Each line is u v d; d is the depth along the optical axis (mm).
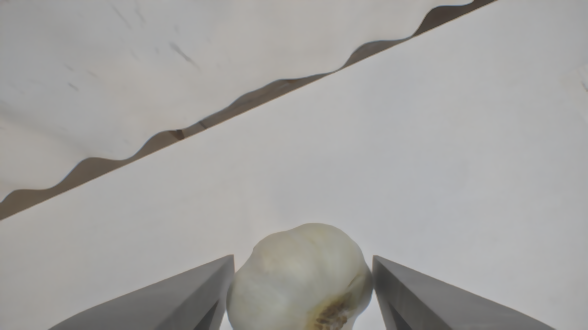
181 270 423
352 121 442
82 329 80
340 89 450
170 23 291
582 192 409
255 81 438
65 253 435
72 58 286
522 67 440
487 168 421
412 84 445
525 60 441
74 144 393
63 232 440
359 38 440
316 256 115
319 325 119
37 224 444
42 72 285
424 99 441
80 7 241
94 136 379
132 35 284
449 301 95
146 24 280
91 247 434
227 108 769
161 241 430
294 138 443
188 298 99
